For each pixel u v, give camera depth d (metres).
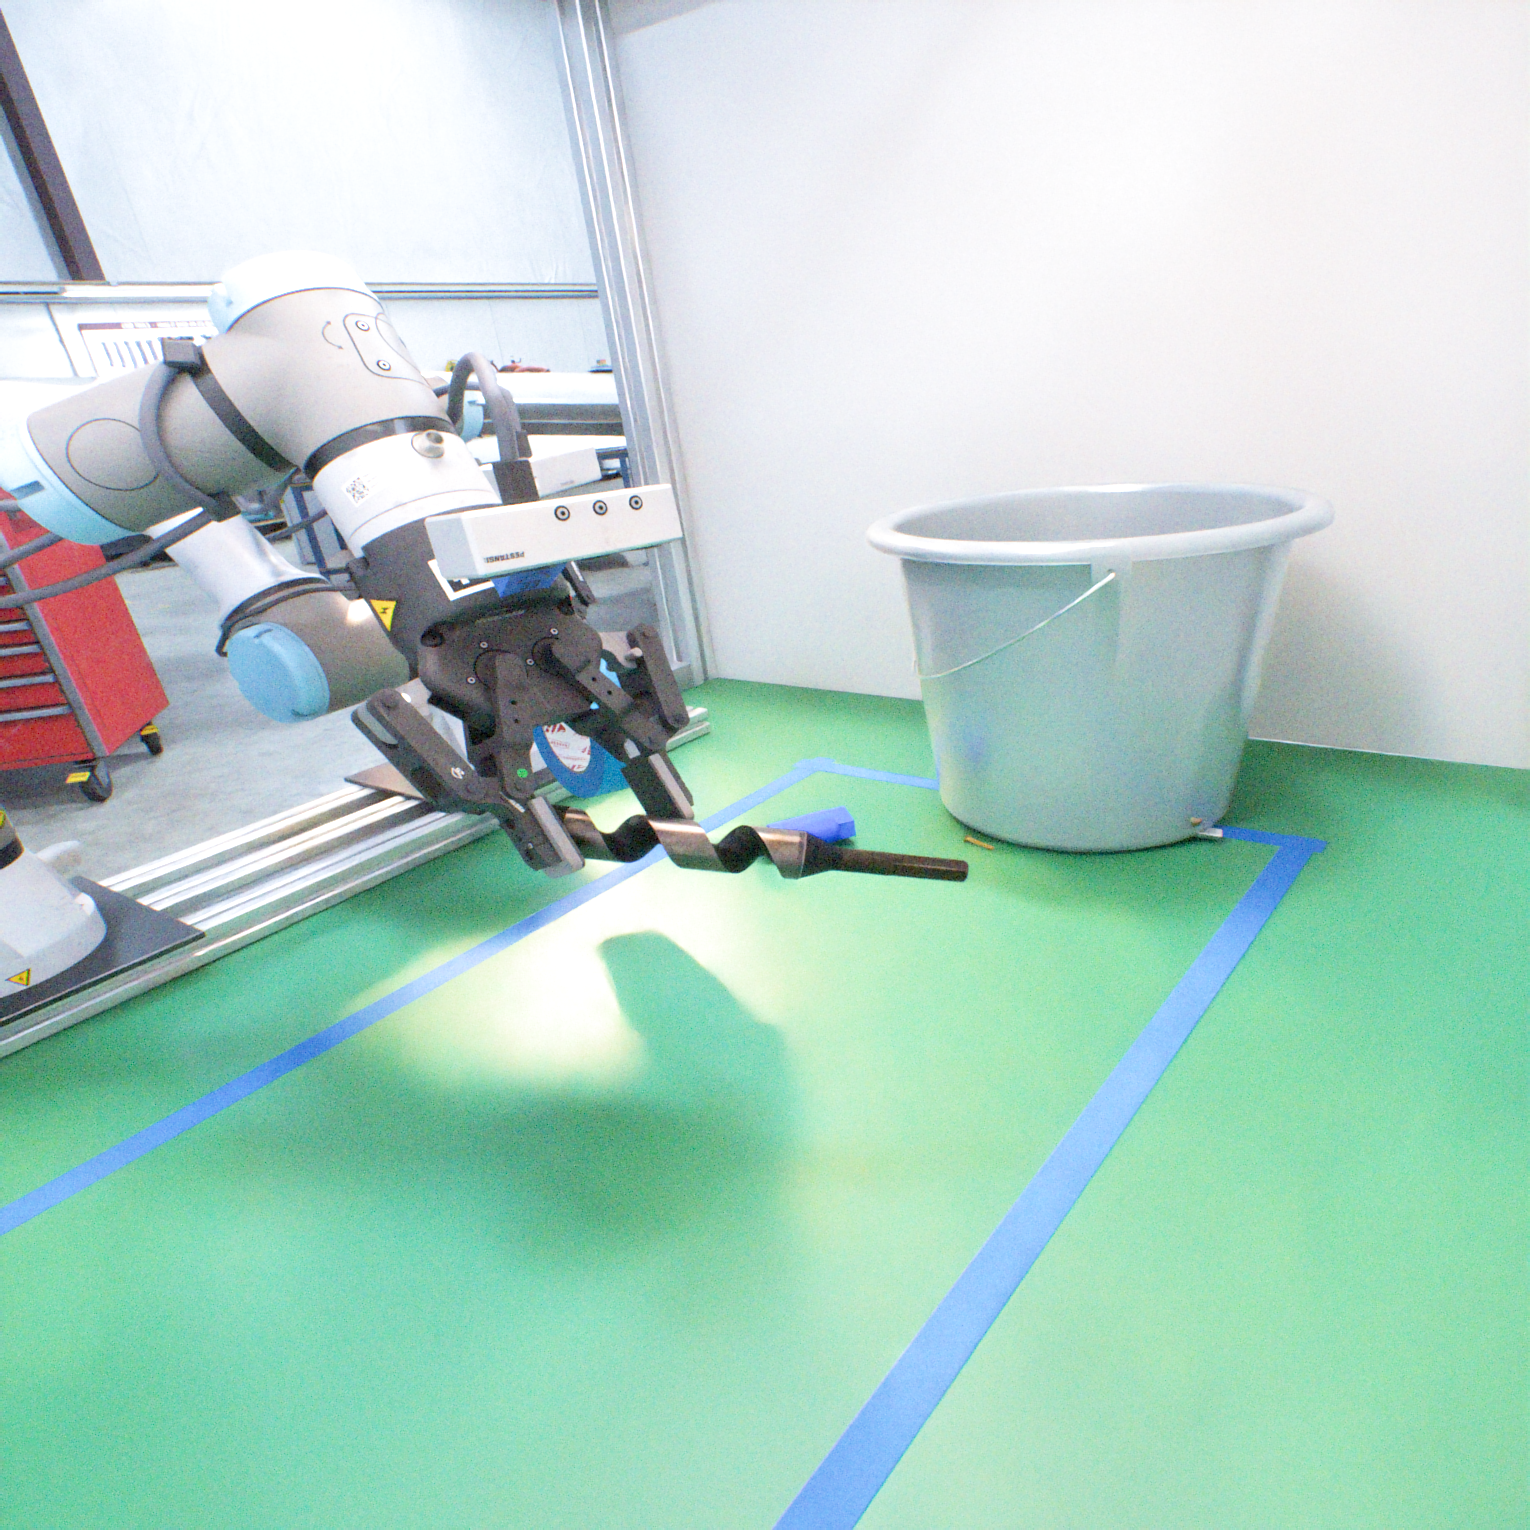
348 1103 0.542
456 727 0.876
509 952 0.675
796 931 0.667
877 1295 0.401
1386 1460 0.326
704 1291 0.410
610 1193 0.465
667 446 1.114
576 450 0.622
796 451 1.043
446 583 0.392
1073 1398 0.355
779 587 1.135
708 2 0.888
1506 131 0.644
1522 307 0.677
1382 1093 0.480
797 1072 0.533
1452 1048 0.505
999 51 0.781
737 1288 0.410
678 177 0.979
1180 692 0.651
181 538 0.439
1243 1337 0.370
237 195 8.895
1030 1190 0.444
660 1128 0.502
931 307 0.899
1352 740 0.864
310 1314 0.417
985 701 0.690
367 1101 0.543
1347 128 0.686
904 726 1.023
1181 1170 0.447
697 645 1.209
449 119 10.269
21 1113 0.560
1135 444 0.854
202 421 0.401
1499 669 0.779
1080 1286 0.397
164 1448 0.368
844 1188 0.455
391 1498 0.343
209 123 8.635
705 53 0.910
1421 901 0.633
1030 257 0.834
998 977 0.598
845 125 0.870
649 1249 0.433
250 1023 0.623
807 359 0.989
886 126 0.851
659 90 0.950
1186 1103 0.486
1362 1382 0.351
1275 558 0.633
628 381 1.080
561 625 0.439
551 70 11.029
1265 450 0.802
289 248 9.328
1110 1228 0.421
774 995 0.601
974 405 0.917
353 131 9.570
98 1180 0.504
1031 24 0.761
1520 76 0.629
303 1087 0.559
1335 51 0.672
